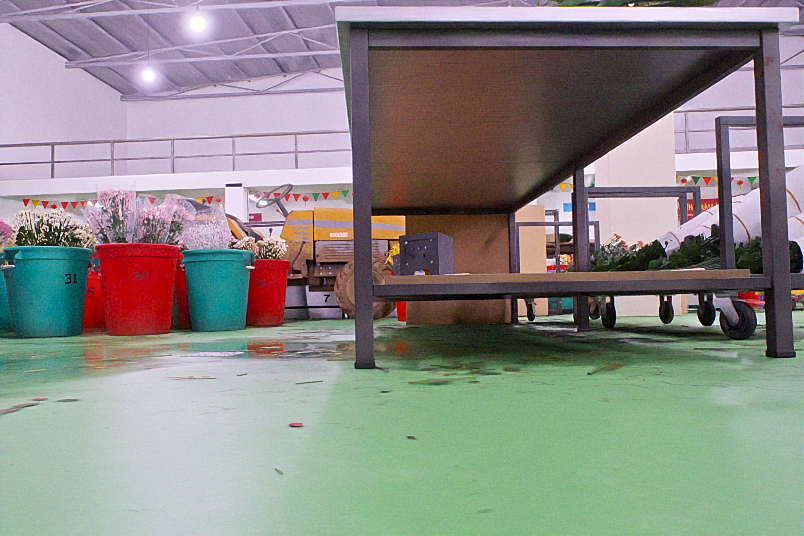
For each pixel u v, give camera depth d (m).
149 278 3.502
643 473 0.509
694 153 13.468
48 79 17.979
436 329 3.457
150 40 18.252
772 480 0.483
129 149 22.148
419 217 4.209
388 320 5.669
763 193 1.488
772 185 1.466
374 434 0.685
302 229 5.765
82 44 18.058
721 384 1.023
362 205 1.417
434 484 0.491
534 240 6.278
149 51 18.575
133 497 0.473
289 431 0.712
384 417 0.788
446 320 4.335
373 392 1.015
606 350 1.766
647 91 1.919
